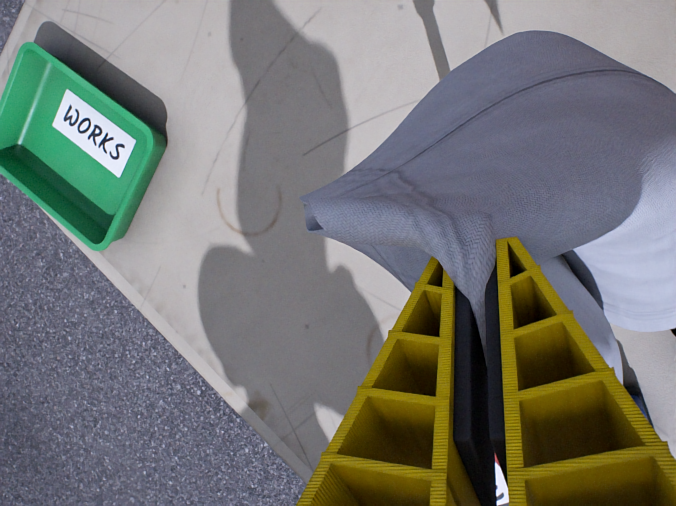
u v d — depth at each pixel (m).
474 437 0.066
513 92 0.165
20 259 1.795
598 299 0.231
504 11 0.503
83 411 1.759
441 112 0.186
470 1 0.513
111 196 0.686
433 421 0.069
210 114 0.627
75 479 1.801
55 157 0.714
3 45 1.731
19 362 1.844
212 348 0.657
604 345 0.159
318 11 0.568
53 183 0.717
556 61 0.178
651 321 0.226
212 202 0.637
